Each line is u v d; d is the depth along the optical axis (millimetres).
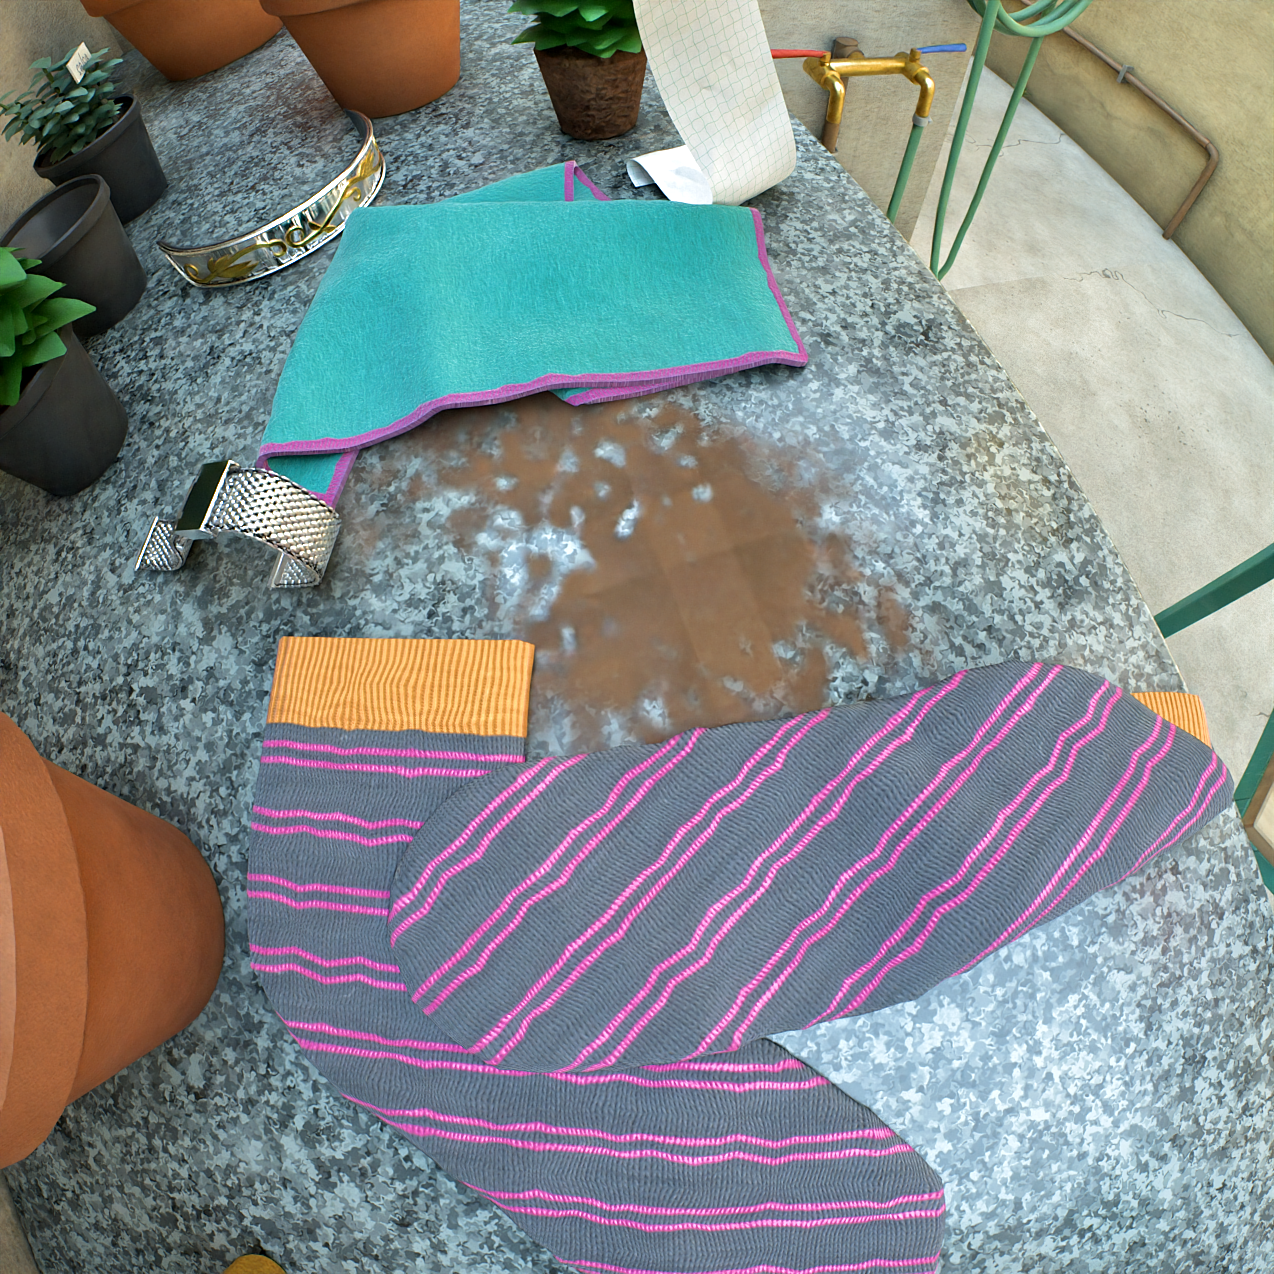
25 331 186
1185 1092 162
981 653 219
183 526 190
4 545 255
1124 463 1218
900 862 184
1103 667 215
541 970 177
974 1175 162
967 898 171
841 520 237
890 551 232
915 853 183
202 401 273
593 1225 157
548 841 191
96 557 248
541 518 242
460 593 234
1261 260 1220
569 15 246
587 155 317
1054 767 185
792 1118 166
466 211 262
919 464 244
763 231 273
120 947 133
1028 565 229
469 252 260
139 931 144
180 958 163
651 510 241
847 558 232
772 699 217
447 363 246
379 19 276
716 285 268
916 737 199
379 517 246
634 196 303
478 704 211
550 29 261
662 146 318
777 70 797
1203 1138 155
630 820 197
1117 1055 170
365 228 262
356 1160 171
